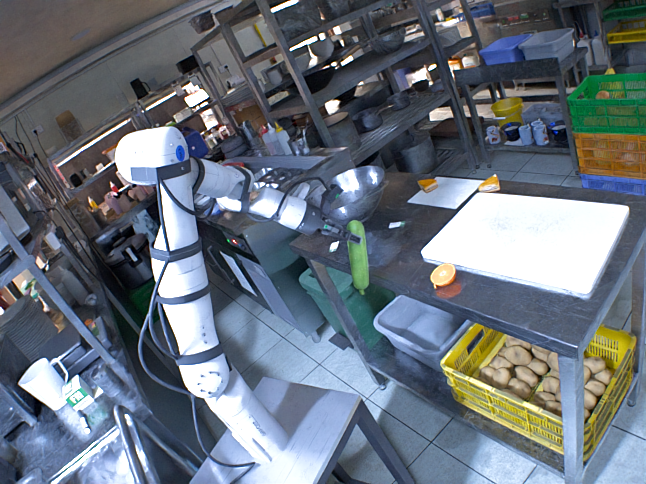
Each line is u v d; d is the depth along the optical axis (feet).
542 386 4.070
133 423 3.099
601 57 11.098
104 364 3.800
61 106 12.492
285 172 7.978
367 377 6.451
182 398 6.361
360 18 9.943
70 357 4.449
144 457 2.714
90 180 12.351
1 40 6.664
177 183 2.136
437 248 3.513
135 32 12.934
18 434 3.930
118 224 12.163
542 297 2.606
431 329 5.688
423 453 4.934
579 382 2.507
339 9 7.660
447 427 5.098
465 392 4.258
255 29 15.803
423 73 17.553
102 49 12.454
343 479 4.482
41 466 3.280
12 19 6.117
